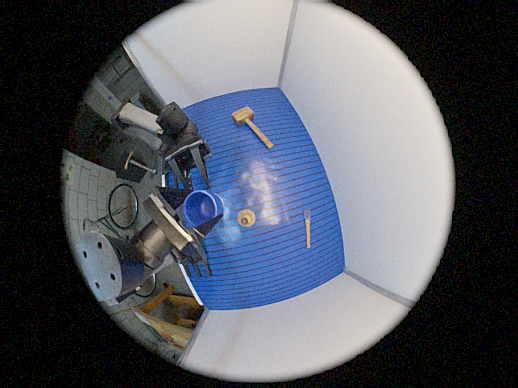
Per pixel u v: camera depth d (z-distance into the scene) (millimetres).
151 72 245
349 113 292
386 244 212
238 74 535
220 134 598
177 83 429
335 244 497
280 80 631
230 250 483
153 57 163
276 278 458
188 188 236
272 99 671
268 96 677
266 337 187
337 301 268
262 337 189
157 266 93
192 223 209
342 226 502
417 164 92
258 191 542
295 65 411
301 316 271
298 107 610
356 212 392
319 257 483
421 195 85
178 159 215
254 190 542
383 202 243
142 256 77
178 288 1029
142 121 190
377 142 224
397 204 181
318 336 123
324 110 417
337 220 524
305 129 626
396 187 183
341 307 220
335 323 151
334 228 515
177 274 1088
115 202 885
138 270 52
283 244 497
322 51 206
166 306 858
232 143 587
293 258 483
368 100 186
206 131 601
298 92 534
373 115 197
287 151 588
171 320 564
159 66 244
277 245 495
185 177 236
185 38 160
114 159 1394
